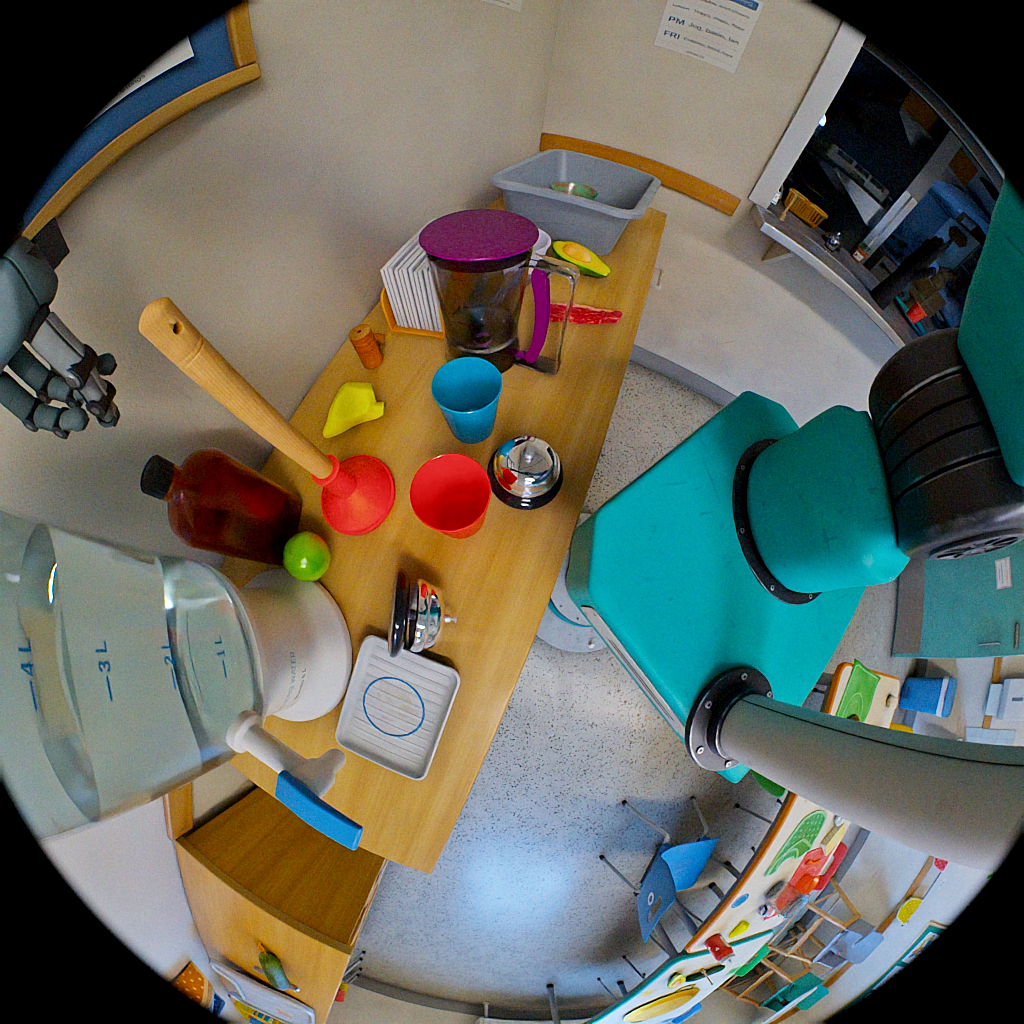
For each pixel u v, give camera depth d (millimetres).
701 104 287
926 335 67
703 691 196
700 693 197
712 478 240
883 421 116
